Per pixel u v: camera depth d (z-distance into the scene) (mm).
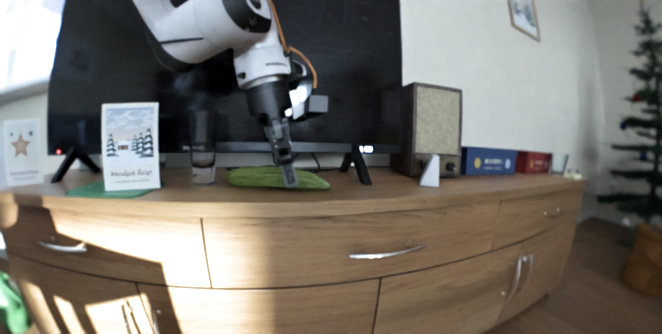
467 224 439
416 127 558
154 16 244
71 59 354
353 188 441
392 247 402
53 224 254
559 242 578
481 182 522
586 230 1229
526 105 1042
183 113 455
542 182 522
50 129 360
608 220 1324
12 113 467
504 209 465
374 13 518
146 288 313
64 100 365
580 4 1191
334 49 510
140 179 342
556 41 1088
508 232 481
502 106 993
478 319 509
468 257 462
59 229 259
